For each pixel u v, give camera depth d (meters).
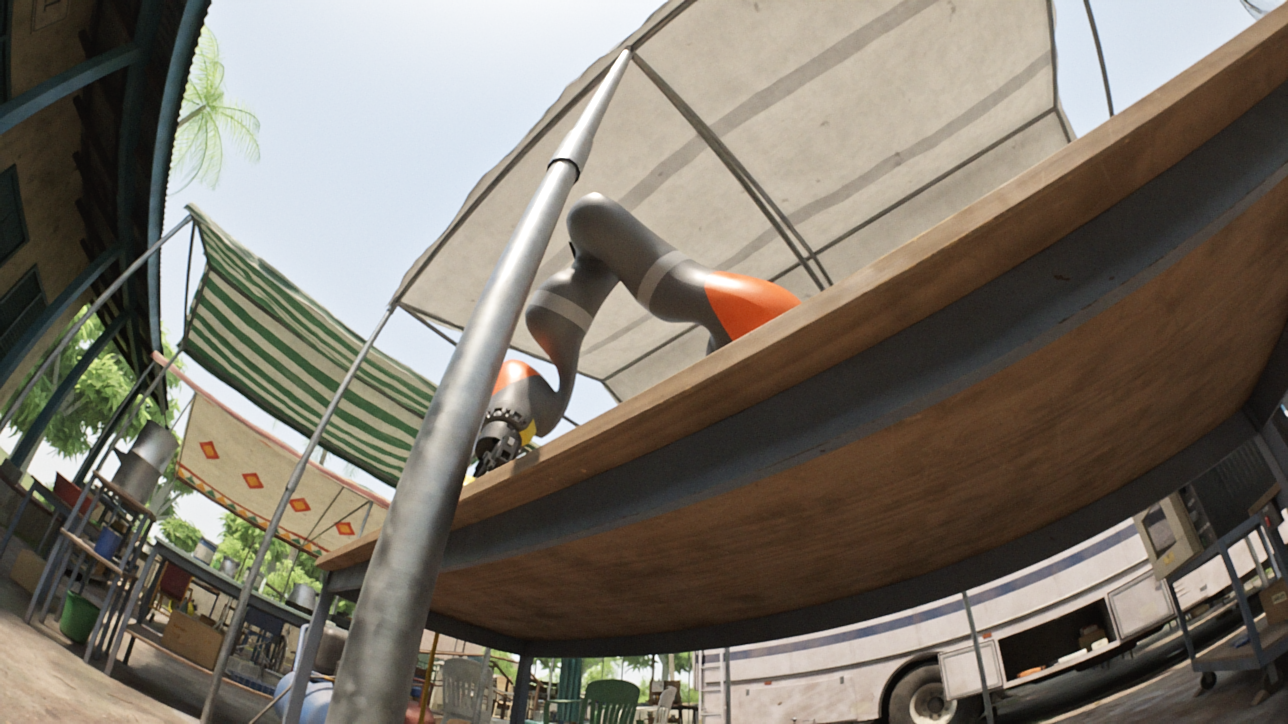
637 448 0.327
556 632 0.924
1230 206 0.097
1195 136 0.115
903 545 0.473
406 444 3.832
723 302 0.743
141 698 0.788
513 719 0.913
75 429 8.479
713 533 0.435
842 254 2.843
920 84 1.739
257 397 3.266
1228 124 0.100
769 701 3.769
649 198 2.230
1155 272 0.133
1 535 1.013
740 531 0.430
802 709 3.494
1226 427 0.295
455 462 0.274
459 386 0.309
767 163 2.213
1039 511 0.430
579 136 0.685
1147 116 0.123
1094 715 1.458
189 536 13.201
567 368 0.883
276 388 3.212
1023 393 0.269
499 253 2.391
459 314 2.798
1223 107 0.096
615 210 0.863
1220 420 0.300
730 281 0.762
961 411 0.285
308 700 0.808
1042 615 2.529
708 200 2.333
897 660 3.234
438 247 2.285
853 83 1.723
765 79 1.739
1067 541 0.433
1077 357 0.239
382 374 2.912
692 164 2.125
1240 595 0.543
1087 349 0.233
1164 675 1.368
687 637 0.793
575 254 1.017
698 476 0.282
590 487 0.353
